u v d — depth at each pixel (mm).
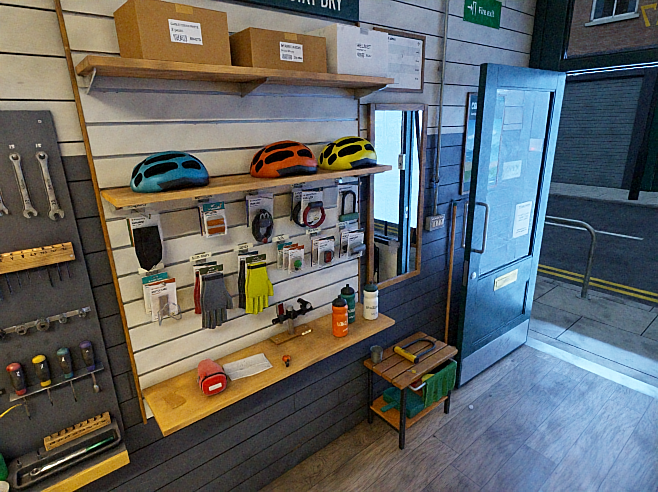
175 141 1327
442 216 2398
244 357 1630
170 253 1401
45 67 1082
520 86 2285
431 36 2040
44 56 1080
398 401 2378
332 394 2172
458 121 2356
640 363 2913
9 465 1203
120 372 1400
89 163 1180
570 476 2012
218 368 1438
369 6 1743
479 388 2687
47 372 1202
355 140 1642
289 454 2059
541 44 2645
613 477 2001
